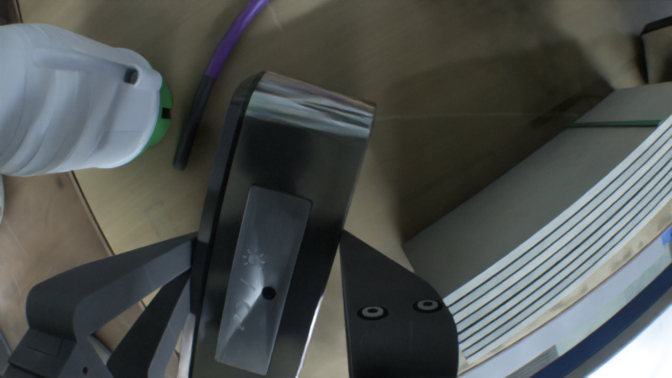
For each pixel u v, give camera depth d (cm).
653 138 11.1
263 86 11.7
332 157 11.7
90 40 11.6
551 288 12.1
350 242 12.3
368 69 18.6
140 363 10.1
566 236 11.7
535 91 18.6
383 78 18.7
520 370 102.8
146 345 10.6
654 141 11.3
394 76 18.7
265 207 11.8
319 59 18.6
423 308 7.3
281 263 12.0
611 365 21.5
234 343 12.5
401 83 18.7
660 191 11.5
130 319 20.7
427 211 19.6
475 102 18.8
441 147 19.1
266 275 12.1
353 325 6.9
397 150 19.2
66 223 20.0
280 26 18.3
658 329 21.1
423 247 17.3
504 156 19.1
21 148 8.7
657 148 11.2
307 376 21.0
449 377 6.5
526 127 18.9
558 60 18.3
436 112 18.9
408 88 18.7
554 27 18.0
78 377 6.9
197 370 12.8
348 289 8.6
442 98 18.8
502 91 18.7
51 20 18.1
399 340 6.7
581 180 12.5
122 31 18.3
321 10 18.2
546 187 14.2
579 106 18.6
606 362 21.5
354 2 18.1
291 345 12.7
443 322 6.8
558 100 18.6
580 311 73.6
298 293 12.4
